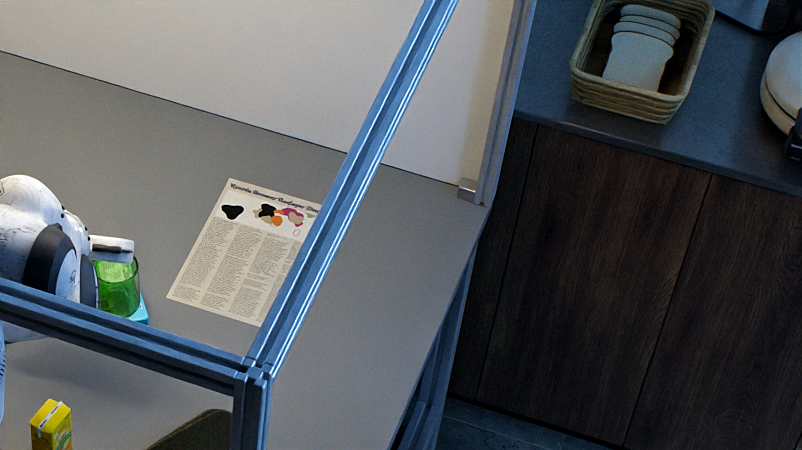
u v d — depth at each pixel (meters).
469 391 3.876
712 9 3.348
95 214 3.323
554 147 3.334
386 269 3.250
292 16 3.250
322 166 3.405
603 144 3.288
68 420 2.927
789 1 3.361
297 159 3.416
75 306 1.909
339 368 3.110
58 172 3.387
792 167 3.209
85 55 3.510
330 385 3.087
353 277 3.237
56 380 3.086
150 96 3.515
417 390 4.047
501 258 3.575
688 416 3.684
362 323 3.172
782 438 3.628
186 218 3.319
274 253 3.269
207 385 1.877
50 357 3.117
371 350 3.135
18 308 1.909
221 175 3.387
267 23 3.283
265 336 1.888
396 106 2.100
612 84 3.226
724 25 3.437
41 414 2.910
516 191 3.441
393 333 3.159
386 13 3.166
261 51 3.334
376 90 3.294
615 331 3.596
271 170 3.397
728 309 3.447
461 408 4.017
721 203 3.280
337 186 2.021
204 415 3.025
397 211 3.337
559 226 3.462
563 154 3.338
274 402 3.063
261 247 3.277
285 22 3.265
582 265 3.508
